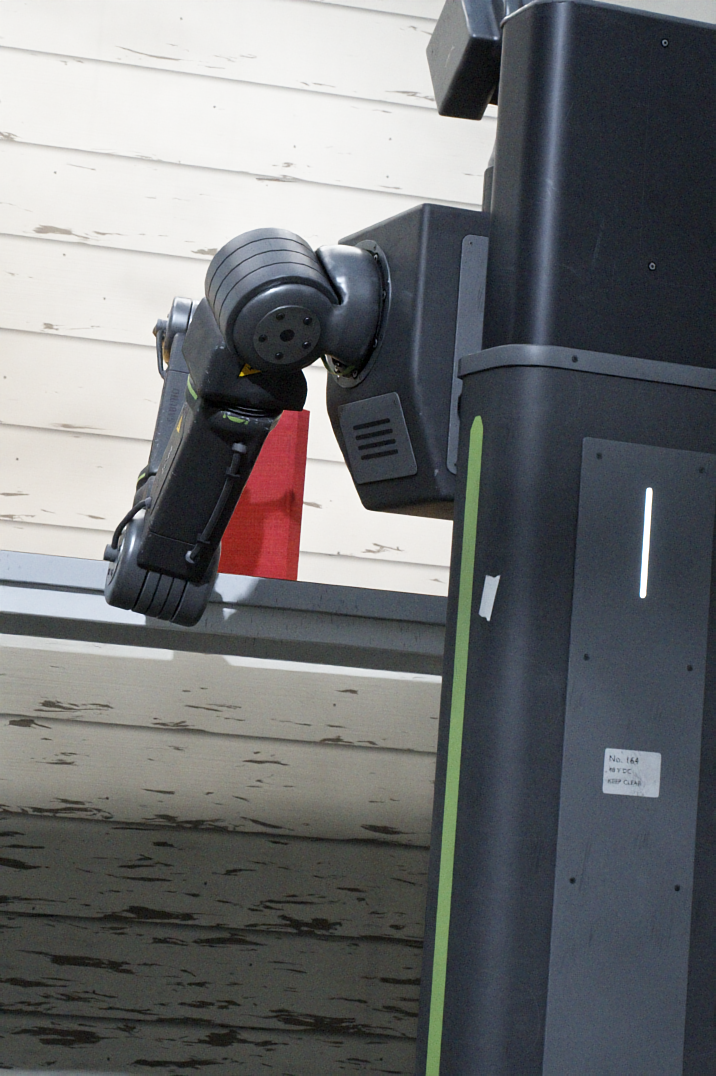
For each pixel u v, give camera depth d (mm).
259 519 2333
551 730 1476
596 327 1525
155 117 3096
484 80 1767
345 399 1726
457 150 3178
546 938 1464
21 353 3032
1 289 3034
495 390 1516
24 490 3016
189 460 1753
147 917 2999
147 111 3095
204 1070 2996
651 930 1484
